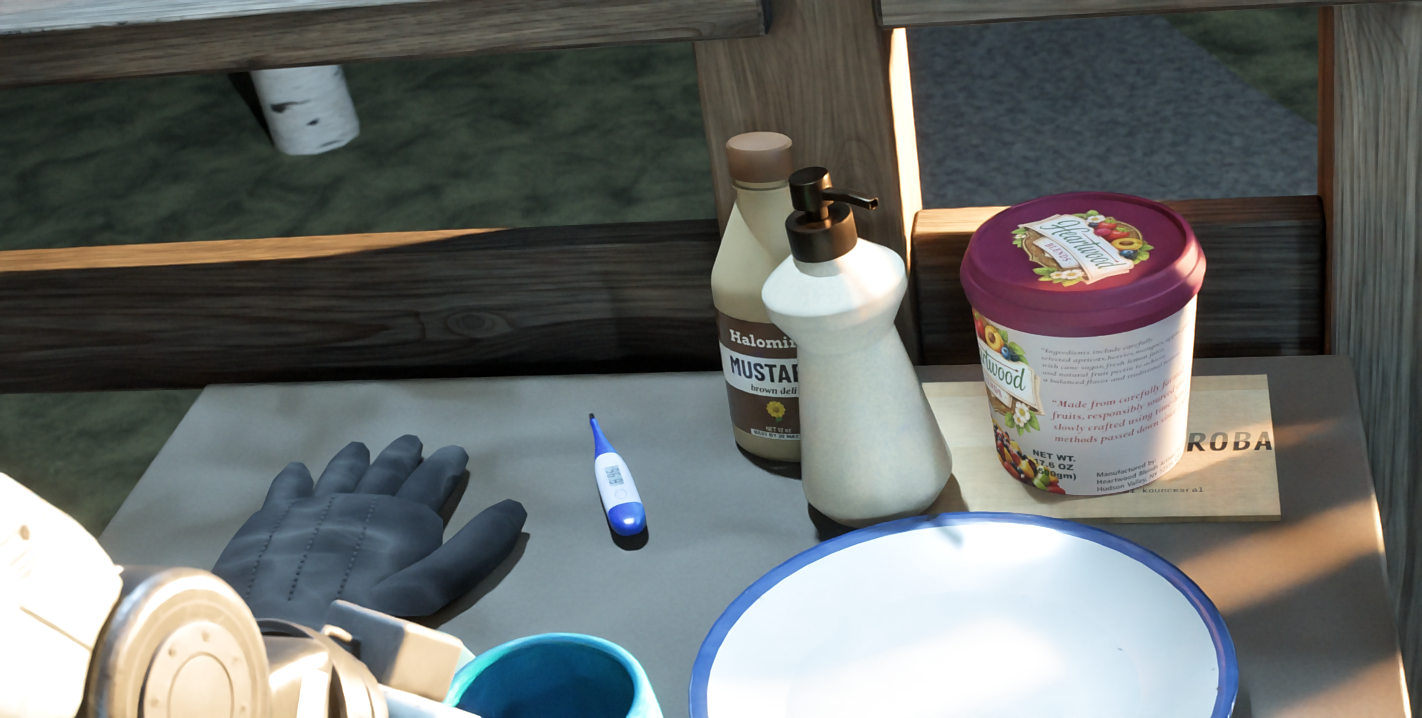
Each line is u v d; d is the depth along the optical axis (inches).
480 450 44.00
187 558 41.97
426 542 39.82
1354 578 36.09
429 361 49.75
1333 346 43.84
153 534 42.93
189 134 143.01
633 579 39.21
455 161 132.28
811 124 43.24
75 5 45.47
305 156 136.56
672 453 42.84
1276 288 44.63
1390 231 42.23
